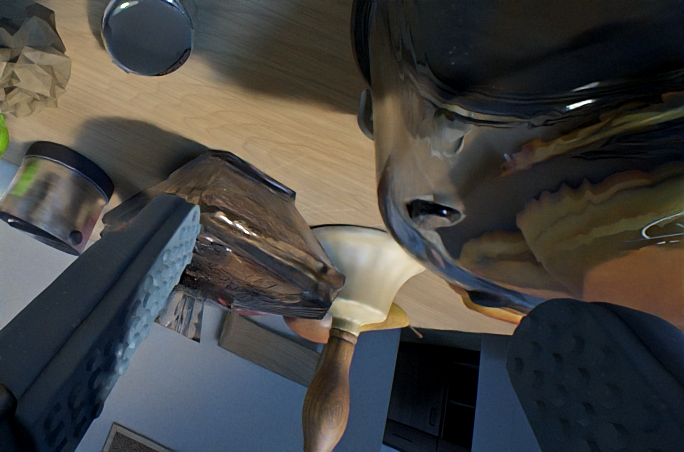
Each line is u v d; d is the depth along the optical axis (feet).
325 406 0.674
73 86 0.737
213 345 3.878
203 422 3.628
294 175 0.674
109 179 1.118
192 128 0.685
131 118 0.751
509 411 3.883
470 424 6.685
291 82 0.480
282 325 4.019
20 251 3.991
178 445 3.540
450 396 6.819
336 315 0.756
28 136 1.120
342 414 0.662
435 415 6.809
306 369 3.672
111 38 0.485
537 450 3.570
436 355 7.494
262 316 4.029
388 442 7.443
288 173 0.677
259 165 0.697
